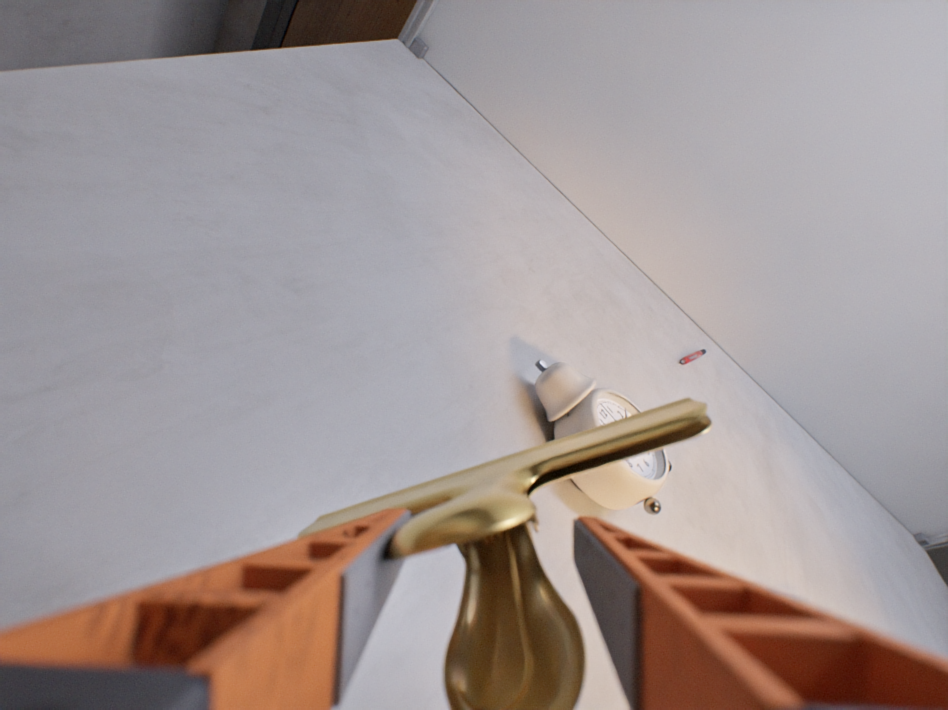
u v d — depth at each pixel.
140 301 0.204
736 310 0.778
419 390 0.284
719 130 0.630
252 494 0.189
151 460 0.173
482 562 0.101
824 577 0.534
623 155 0.677
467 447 0.283
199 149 0.279
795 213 0.669
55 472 0.154
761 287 0.745
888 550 0.785
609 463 0.111
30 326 0.172
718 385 0.691
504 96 0.668
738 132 0.626
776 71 0.578
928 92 0.556
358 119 0.432
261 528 0.184
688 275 0.762
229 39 0.960
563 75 0.635
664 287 0.784
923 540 0.962
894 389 0.796
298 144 0.348
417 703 0.185
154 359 0.194
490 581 0.097
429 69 0.654
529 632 0.085
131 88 0.272
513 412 0.332
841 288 0.716
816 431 0.885
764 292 0.749
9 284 0.176
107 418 0.172
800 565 0.509
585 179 0.710
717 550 0.409
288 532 0.190
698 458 0.495
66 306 0.184
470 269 0.408
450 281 0.376
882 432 0.852
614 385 0.463
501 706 0.074
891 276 0.689
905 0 0.515
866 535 0.750
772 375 0.836
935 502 0.919
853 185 0.631
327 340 0.260
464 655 0.084
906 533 0.954
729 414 0.647
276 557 0.056
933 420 0.813
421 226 0.396
